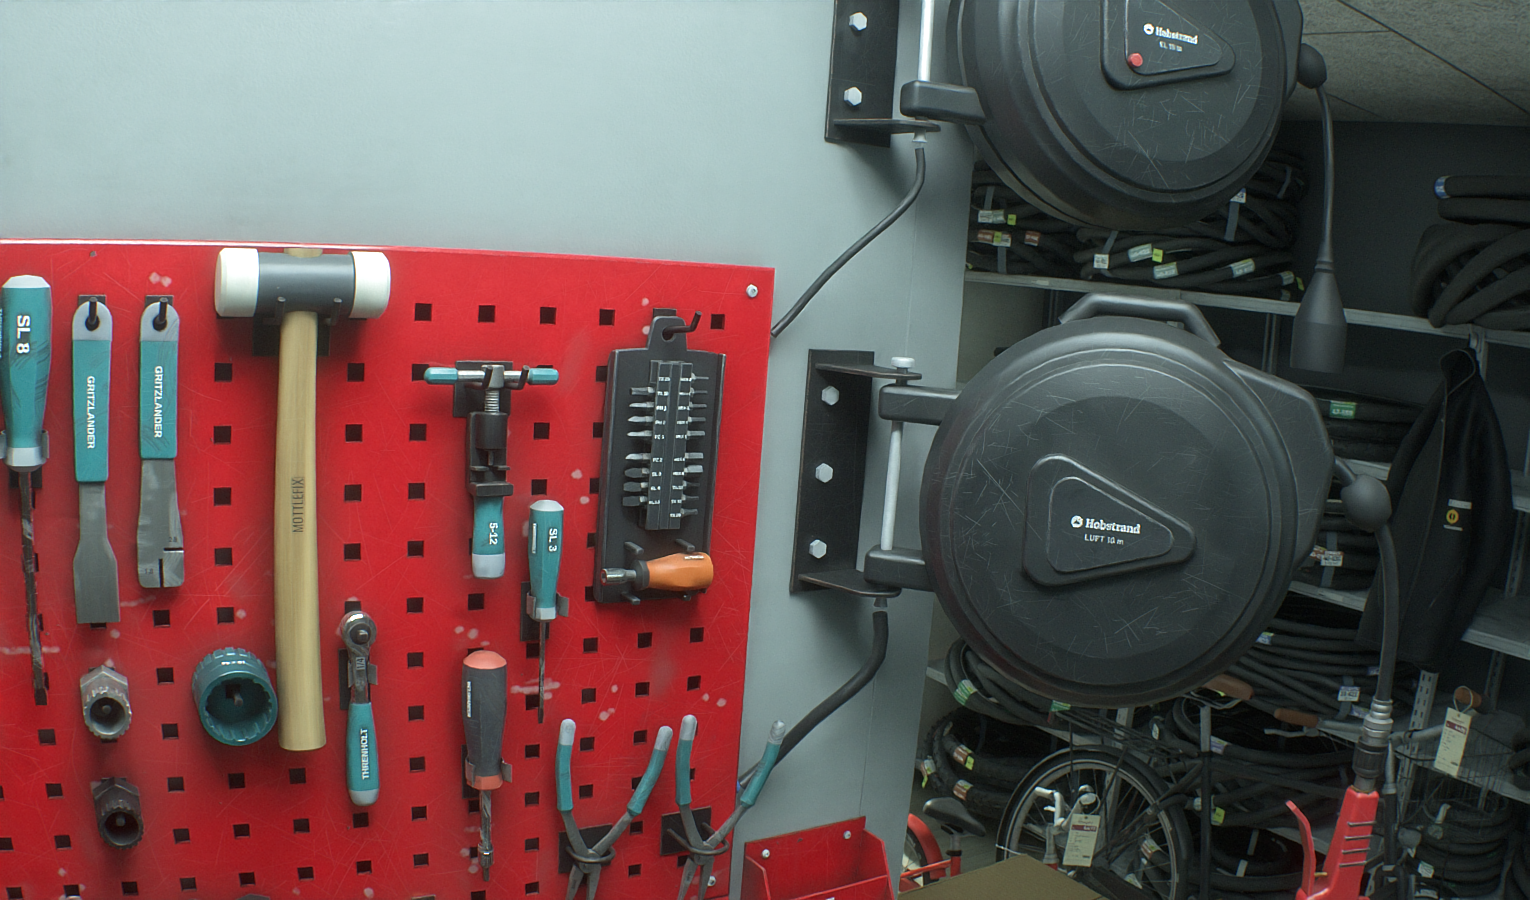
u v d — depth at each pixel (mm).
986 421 828
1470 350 2616
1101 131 838
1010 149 871
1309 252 3731
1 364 580
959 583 847
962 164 986
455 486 776
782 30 874
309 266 665
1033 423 810
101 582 638
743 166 875
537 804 843
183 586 684
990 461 823
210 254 665
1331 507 2994
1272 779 2749
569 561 829
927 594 1037
